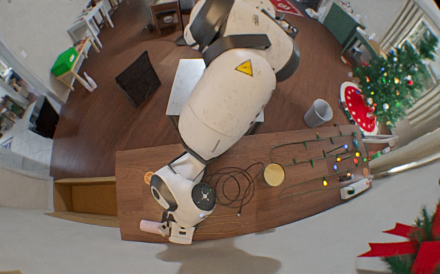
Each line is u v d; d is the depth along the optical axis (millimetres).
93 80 1828
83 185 1370
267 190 655
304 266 238
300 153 706
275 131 1603
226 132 218
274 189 656
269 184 523
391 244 92
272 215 622
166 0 1589
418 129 1001
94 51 2069
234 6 166
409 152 459
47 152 1472
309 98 1752
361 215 366
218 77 184
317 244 320
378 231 208
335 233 338
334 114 1700
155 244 553
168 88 1745
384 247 99
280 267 269
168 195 355
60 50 1353
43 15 649
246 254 392
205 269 324
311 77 1870
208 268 329
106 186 1387
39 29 717
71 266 210
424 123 806
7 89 951
